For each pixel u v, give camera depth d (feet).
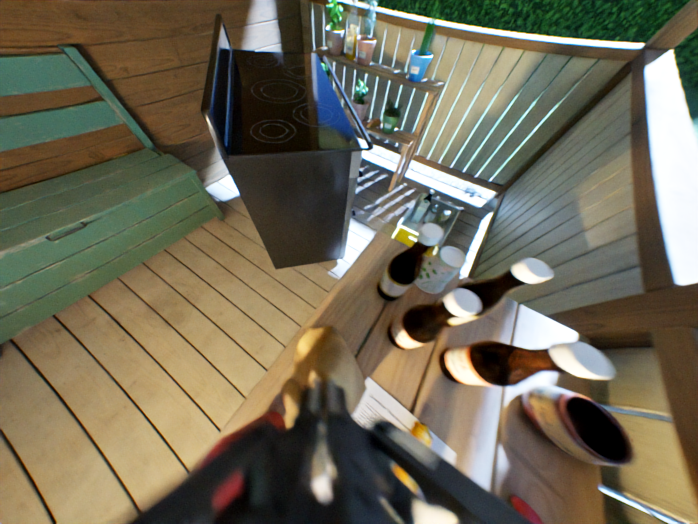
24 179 3.750
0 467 3.020
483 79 4.795
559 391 1.094
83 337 3.812
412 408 1.192
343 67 6.220
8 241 3.090
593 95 4.240
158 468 2.996
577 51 3.965
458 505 0.204
